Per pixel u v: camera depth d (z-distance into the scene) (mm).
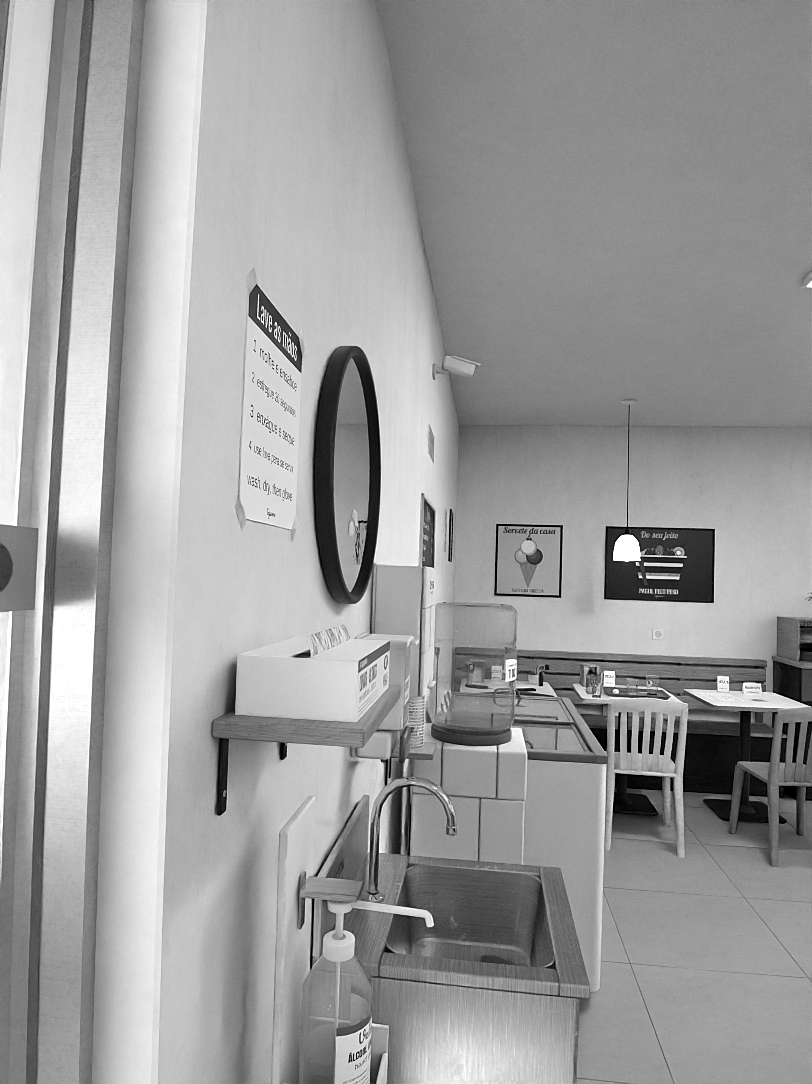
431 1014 1005
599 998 2351
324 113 1013
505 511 5397
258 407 759
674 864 3512
